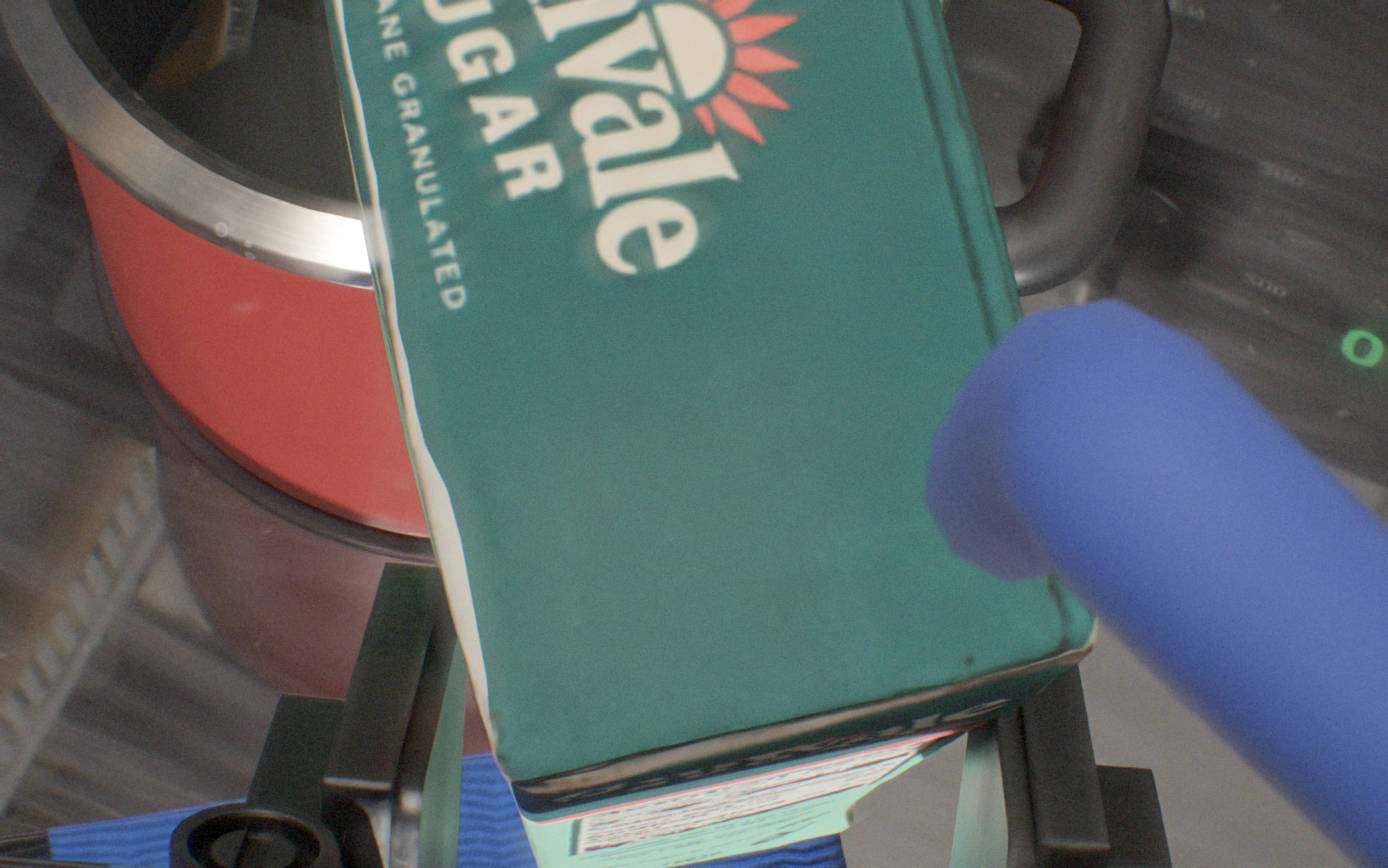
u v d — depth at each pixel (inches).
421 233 7.65
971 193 7.75
